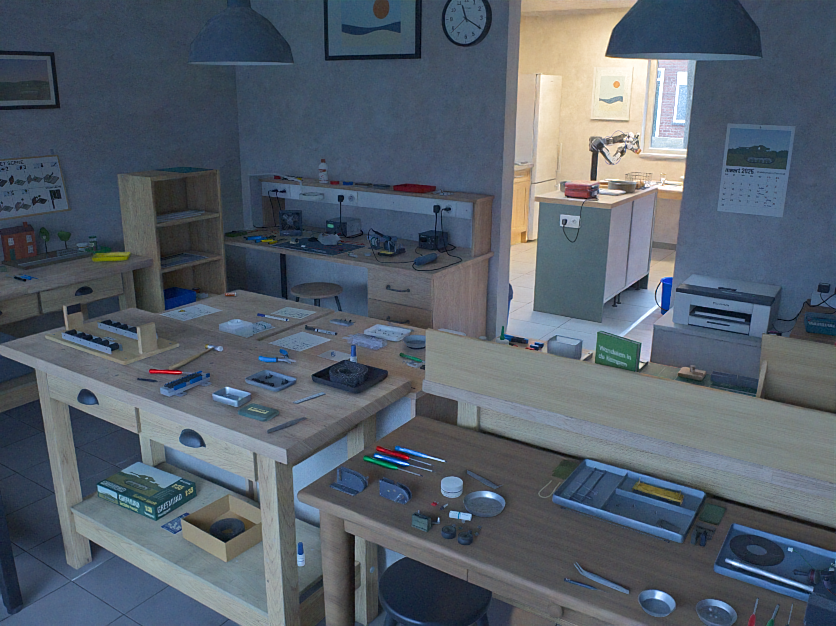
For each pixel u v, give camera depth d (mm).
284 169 5061
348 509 1645
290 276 5276
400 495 1658
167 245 4456
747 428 1645
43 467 3294
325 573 1793
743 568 1426
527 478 1784
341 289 4488
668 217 7985
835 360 1600
